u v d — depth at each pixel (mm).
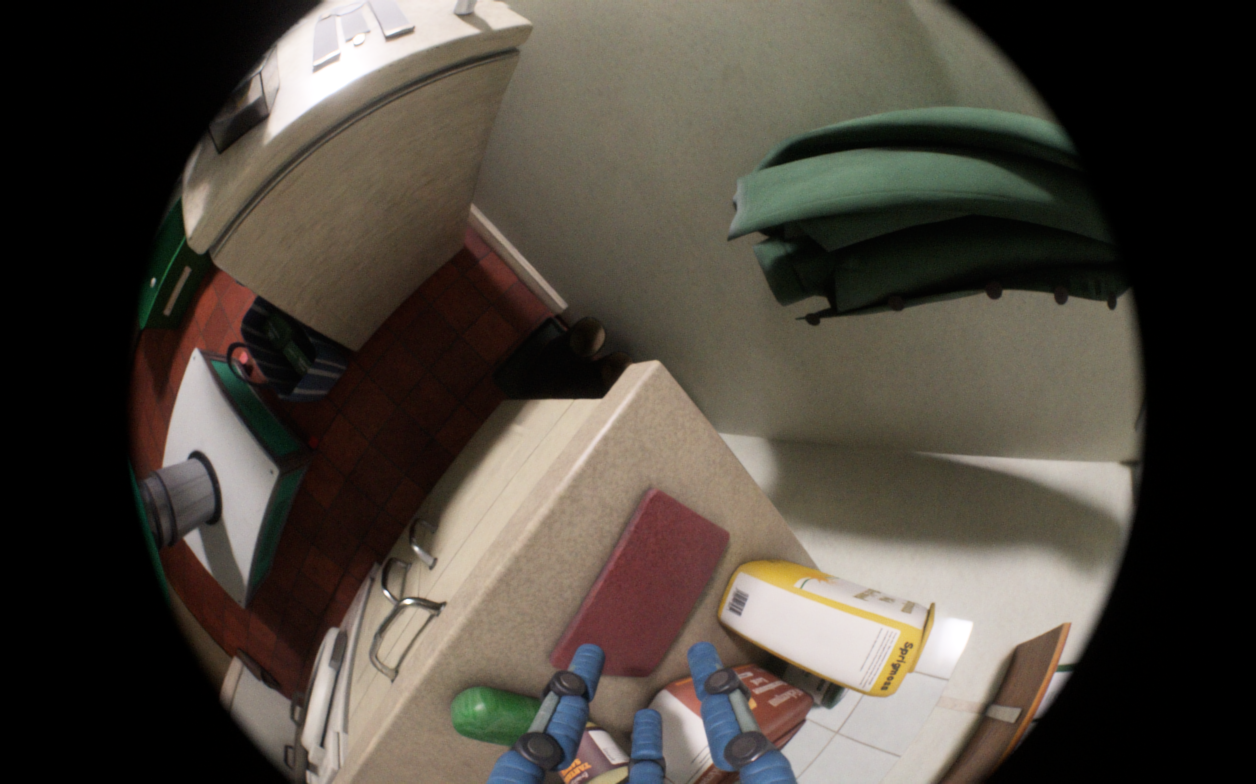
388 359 787
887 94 146
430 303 854
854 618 161
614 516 198
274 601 433
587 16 209
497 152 564
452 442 910
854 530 544
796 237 342
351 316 527
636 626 198
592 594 182
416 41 111
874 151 160
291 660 388
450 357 902
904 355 414
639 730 107
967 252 134
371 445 758
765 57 194
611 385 975
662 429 218
